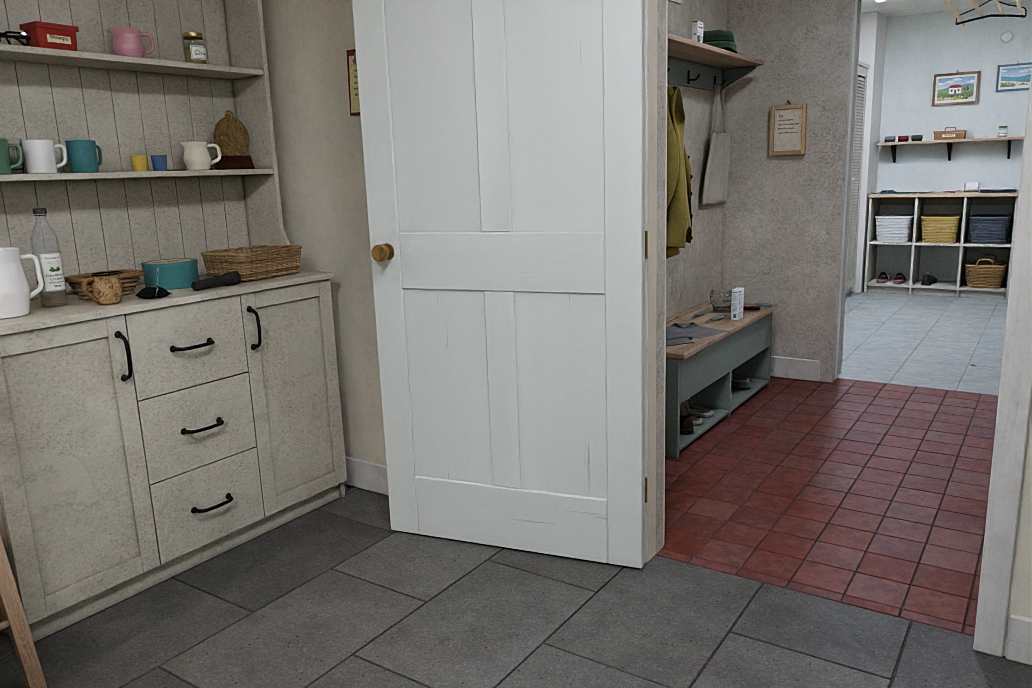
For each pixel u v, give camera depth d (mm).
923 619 2156
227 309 2569
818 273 4393
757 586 2353
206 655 2104
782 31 4248
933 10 6925
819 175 4289
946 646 2033
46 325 2099
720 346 3713
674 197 3687
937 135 7001
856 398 4161
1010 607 1957
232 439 2632
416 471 2707
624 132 2195
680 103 3638
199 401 2515
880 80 7225
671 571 2457
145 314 2338
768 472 3212
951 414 3856
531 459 2532
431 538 2733
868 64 6970
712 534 2692
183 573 2549
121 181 2660
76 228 2553
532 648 2085
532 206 2349
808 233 4381
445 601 2329
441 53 2352
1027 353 1817
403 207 2509
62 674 2045
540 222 2351
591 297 2342
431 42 2356
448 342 2553
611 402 2381
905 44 7174
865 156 7129
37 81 2417
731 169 4546
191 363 2479
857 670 1951
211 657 2095
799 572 2424
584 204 2289
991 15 5922
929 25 7043
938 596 2265
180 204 2846
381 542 2716
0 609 2217
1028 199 1758
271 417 2767
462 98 2358
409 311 2582
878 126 7344
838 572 2416
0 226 2370
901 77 7244
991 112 6916
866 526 2712
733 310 3947
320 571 2531
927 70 7120
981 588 1972
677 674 1960
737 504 2923
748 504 2918
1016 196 6591
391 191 2504
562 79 2236
